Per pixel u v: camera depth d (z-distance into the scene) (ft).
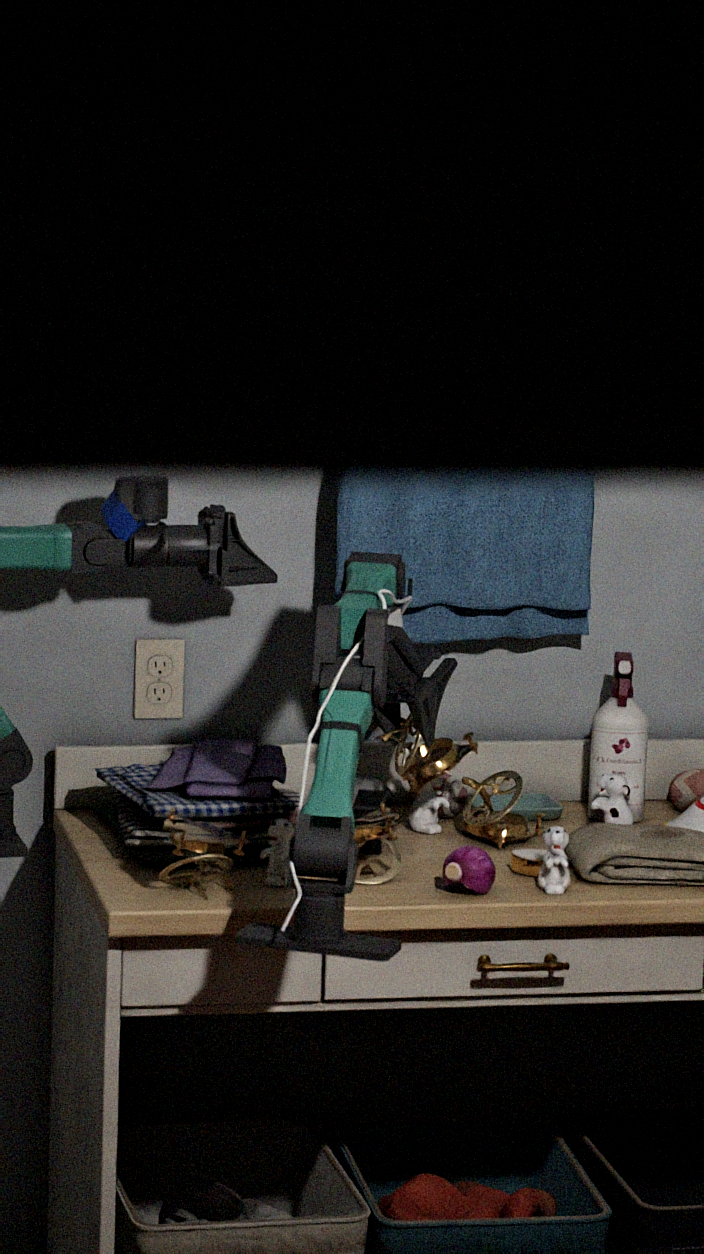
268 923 15.529
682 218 3.133
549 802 17.368
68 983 16.694
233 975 15.652
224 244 3.072
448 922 15.699
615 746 17.119
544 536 17.046
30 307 3.048
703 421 3.181
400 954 15.786
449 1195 16.831
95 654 17.066
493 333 3.136
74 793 17.046
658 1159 17.725
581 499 16.996
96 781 17.057
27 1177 17.495
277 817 16.248
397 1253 16.021
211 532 16.354
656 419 3.172
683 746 17.639
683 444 3.193
